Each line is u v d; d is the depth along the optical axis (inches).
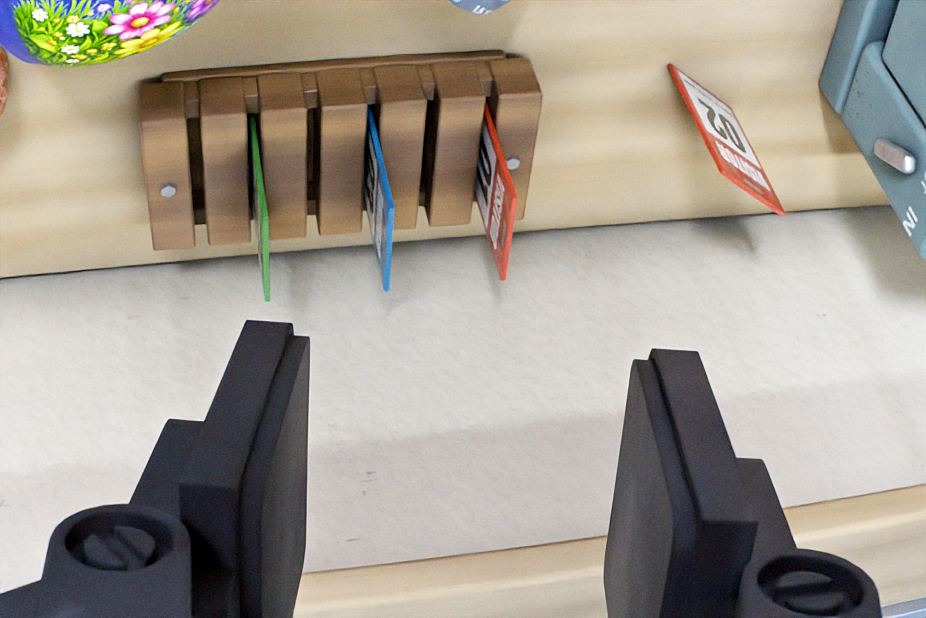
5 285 29.58
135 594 3.94
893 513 24.92
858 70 27.92
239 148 26.10
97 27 20.59
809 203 33.07
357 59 26.92
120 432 27.13
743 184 26.85
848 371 29.99
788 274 31.96
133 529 4.32
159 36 21.38
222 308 29.69
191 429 5.44
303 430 5.81
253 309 29.75
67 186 27.86
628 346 29.95
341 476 26.92
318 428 27.69
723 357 29.96
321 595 22.79
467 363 29.23
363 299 30.24
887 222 33.62
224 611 4.33
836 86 29.03
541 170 30.42
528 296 30.73
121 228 29.09
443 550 25.94
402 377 28.81
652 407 5.34
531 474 27.36
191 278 30.22
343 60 26.86
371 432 27.74
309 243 30.65
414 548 25.91
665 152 30.76
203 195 28.21
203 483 4.42
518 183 28.36
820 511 24.84
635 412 5.65
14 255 28.97
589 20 27.46
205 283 30.16
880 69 27.04
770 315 30.98
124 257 29.76
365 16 26.28
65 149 27.11
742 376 29.63
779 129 30.91
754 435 28.51
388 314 29.99
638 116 29.76
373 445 27.52
